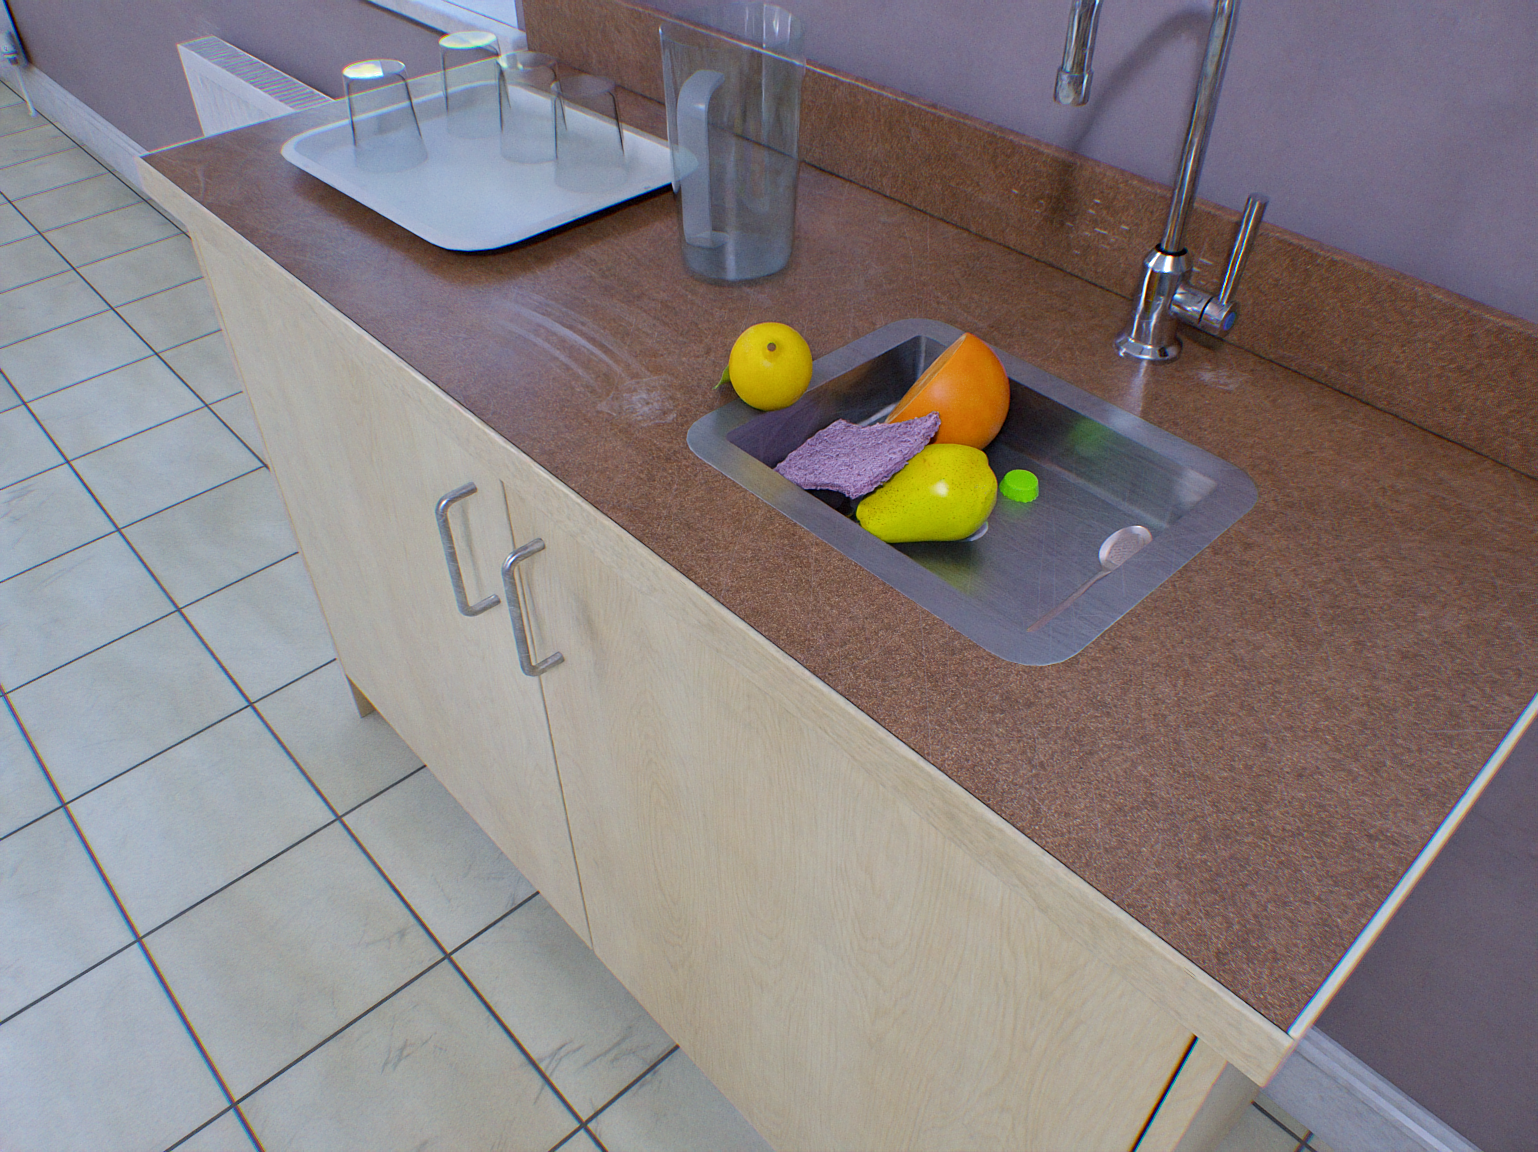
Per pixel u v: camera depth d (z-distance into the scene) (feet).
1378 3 2.485
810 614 2.238
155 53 8.929
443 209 3.581
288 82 6.968
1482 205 2.520
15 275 9.598
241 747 5.759
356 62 6.350
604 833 3.726
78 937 4.940
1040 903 1.882
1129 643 2.183
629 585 2.702
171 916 5.030
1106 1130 2.231
